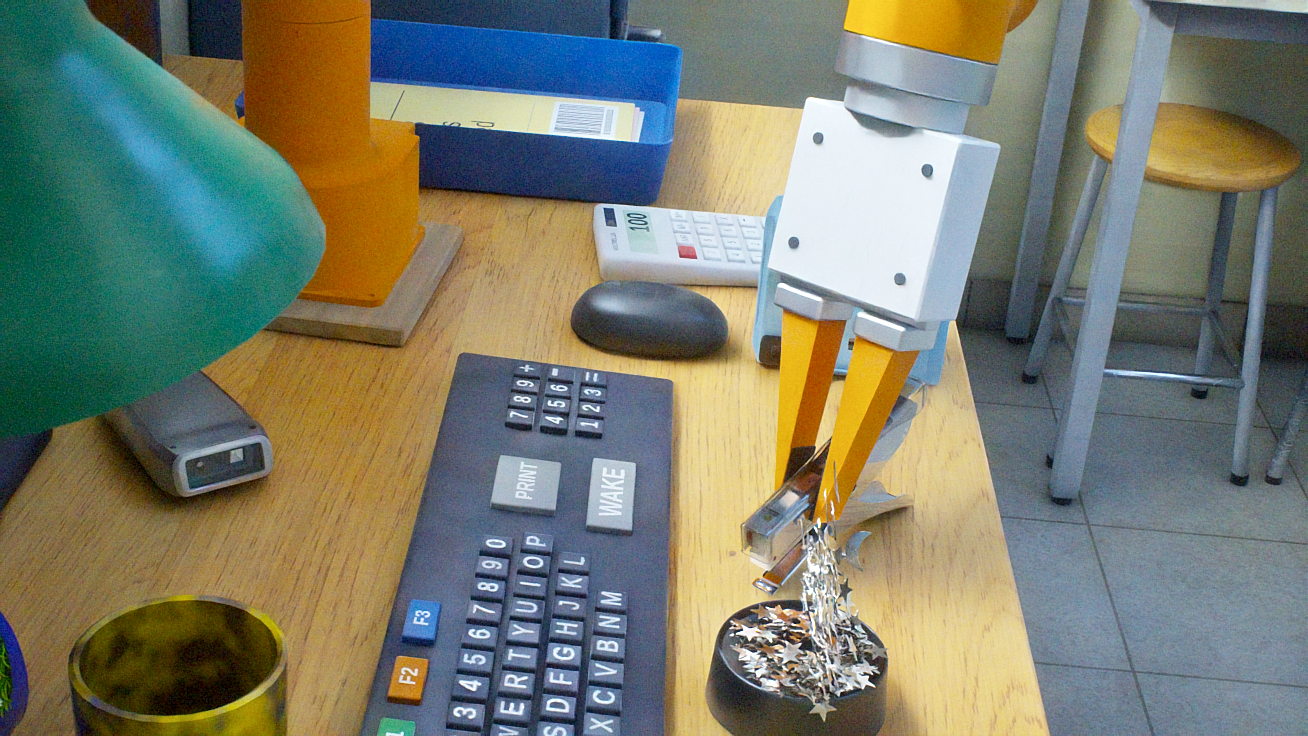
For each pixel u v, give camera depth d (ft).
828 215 2.988
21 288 1.392
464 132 4.464
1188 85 9.211
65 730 2.636
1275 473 8.525
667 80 5.195
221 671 2.460
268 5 3.659
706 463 3.454
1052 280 9.722
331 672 2.802
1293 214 9.490
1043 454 8.652
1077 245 8.874
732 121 5.182
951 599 3.105
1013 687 2.896
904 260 2.898
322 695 2.751
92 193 1.409
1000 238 9.630
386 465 3.361
